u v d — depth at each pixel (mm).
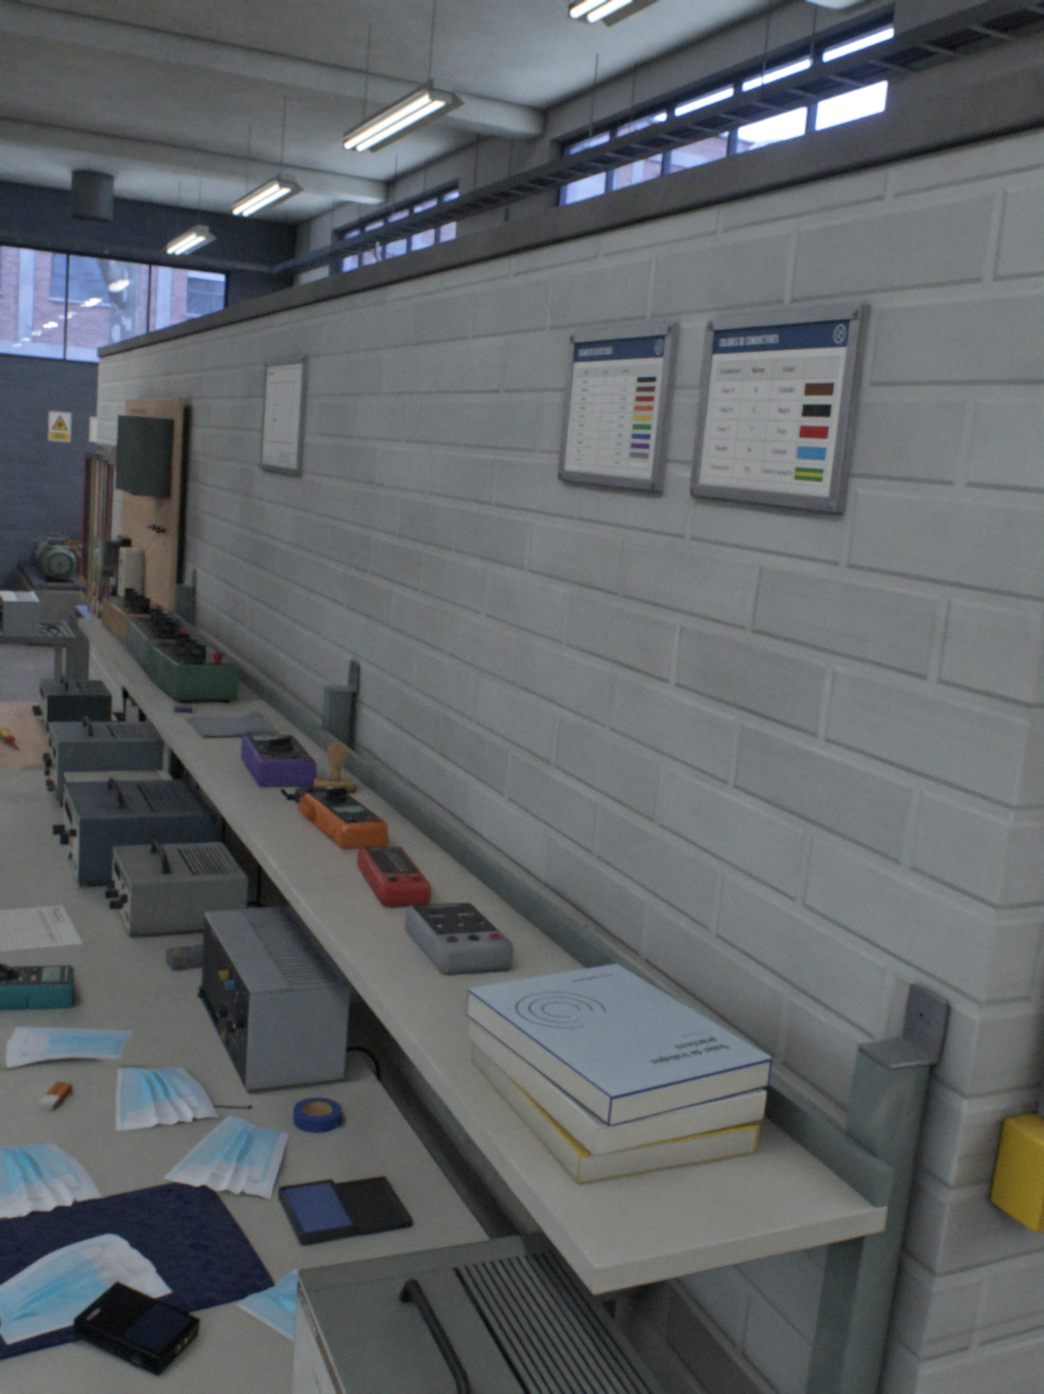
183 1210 1606
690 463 1329
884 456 1064
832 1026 1121
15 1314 1382
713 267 1291
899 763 1047
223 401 3295
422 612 2016
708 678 1298
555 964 1401
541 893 1636
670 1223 934
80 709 4173
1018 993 979
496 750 1762
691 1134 1011
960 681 987
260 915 2180
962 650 985
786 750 1183
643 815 1411
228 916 2161
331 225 11467
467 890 1614
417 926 1411
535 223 1636
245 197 8419
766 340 1201
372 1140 1819
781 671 1190
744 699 1242
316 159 9480
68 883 2720
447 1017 1246
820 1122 1039
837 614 1118
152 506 4007
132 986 2249
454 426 1902
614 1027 1077
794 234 1173
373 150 6540
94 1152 1724
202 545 3518
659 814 1381
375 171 9731
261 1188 1665
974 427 974
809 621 1153
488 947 1356
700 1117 1011
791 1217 955
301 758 2028
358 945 1406
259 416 2955
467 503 1856
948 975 996
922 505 1024
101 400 5396
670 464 1364
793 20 5465
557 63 6675
